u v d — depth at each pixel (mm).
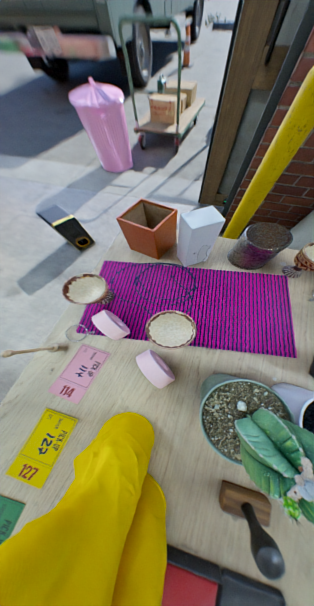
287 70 638
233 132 1058
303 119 539
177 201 1728
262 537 162
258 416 149
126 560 137
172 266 355
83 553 108
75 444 239
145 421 243
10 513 212
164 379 216
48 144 2235
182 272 348
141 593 122
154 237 280
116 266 358
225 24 4214
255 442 125
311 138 756
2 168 2036
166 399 259
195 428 243
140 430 222
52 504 215
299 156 833
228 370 274
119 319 301
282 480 110
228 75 842
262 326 299
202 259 348
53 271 1413
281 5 659
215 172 1331
